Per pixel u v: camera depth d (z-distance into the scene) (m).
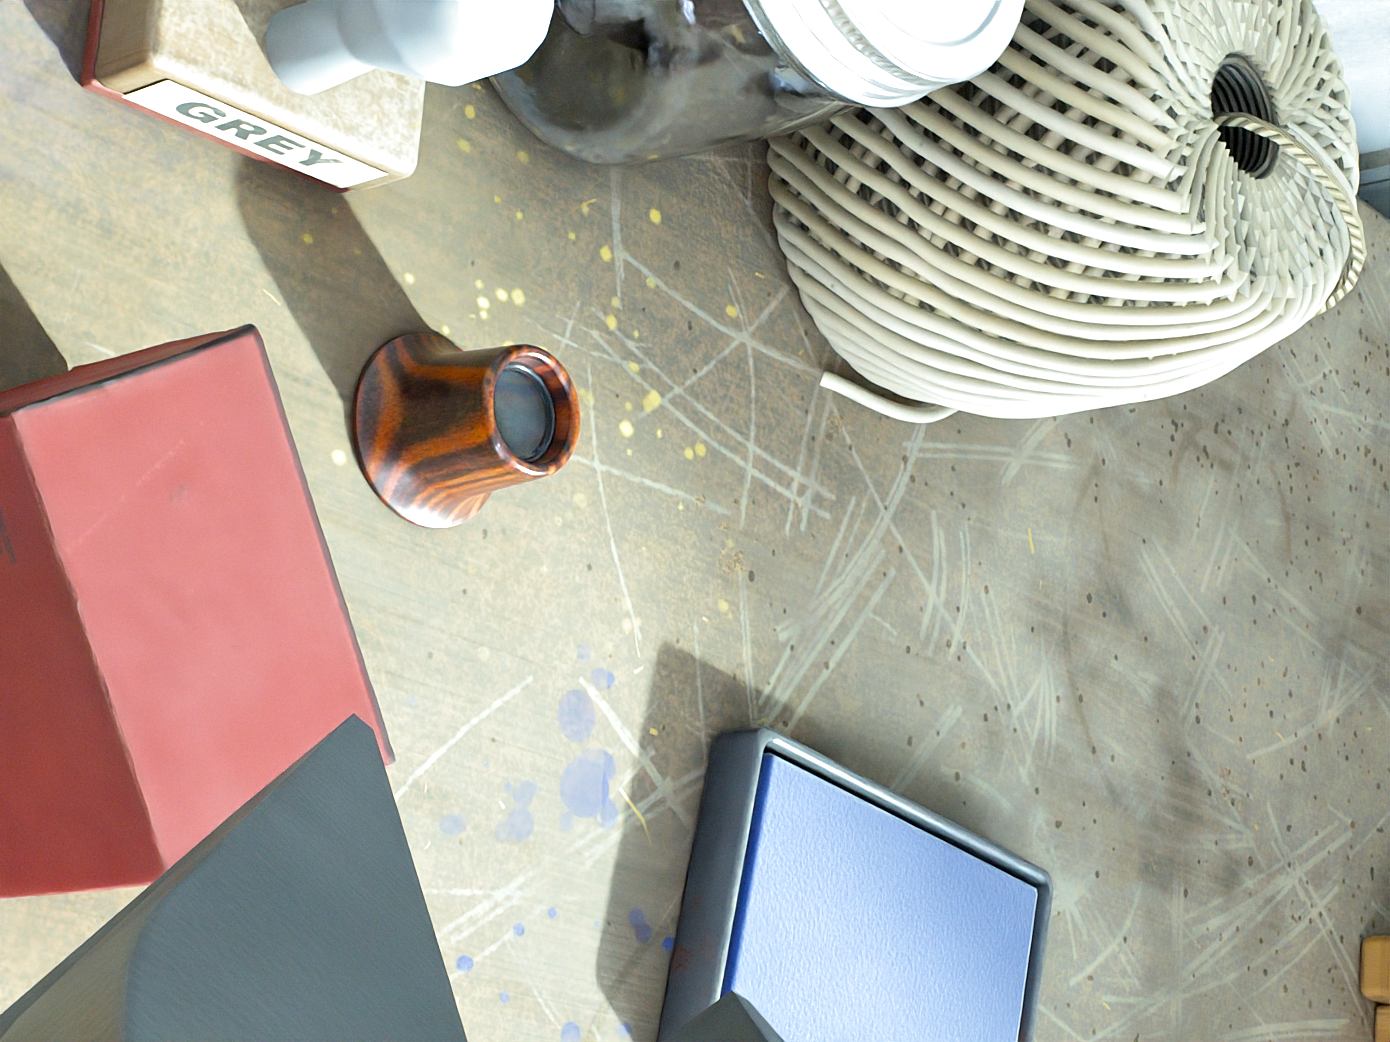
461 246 0.535
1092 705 0.679
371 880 0.122
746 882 0.556
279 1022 0.095
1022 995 0.621
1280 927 0.734
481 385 0.494
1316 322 0.789
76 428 0.400
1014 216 0.558
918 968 0.593
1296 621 0.760
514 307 0.544
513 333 0.542
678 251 0.583
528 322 0.546
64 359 0.461
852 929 0.578
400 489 0.510
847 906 0.578
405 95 0.498
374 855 0.126
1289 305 0.577
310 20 0.467
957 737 0.636
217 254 0.489
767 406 0.599
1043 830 0.657
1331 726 0.767
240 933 0.100
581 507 0.551
